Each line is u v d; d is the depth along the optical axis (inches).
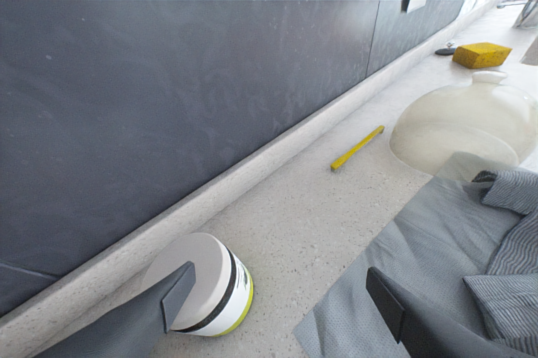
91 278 7.47
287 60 9.77
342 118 15.17
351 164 11.47
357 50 13.43
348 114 15.54
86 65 5.26
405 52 19.08
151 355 6.53
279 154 11.85
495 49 16.55
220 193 10.01
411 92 16.57
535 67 15.60
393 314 2.87
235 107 9.02
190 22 6.36
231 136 9.66
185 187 9.25
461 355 2.03
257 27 7.94
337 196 9.93
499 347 5.16
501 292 5.58
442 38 22.51
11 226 5.77
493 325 5.12
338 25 11.03
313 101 12.81
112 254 7.66
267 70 9.25
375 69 16.54
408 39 18.13
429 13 18.55
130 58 5.79
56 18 4.59
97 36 5.15
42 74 4.84
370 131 13.55
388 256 7.34
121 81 5.90
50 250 6.74
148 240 8.41
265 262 8.12
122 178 7.20
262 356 5.97
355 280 6.97
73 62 5.08
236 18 7.24
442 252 7.08
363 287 6.76
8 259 6.09
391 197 9.27
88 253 7.66
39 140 5.33
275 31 8.57
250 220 9.88
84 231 7.18
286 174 11.93
